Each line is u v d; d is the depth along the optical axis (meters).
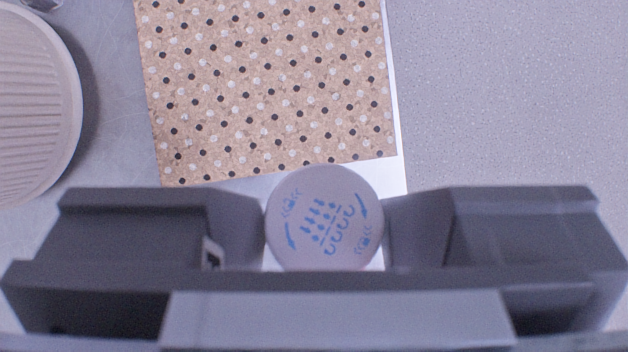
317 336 0.053
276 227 0.147
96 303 0.060
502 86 1.277
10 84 0.276
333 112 0.398
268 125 0.395
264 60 0.388
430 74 1.257
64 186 0.393
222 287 0.059
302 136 0.399
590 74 1.294
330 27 0.388
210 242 0.078
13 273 0.060
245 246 0.117
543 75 1.283
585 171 1.333
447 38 1.247
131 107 0.389
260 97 0.391
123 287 0.059
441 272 0.060
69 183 0.393
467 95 1.273
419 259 0.101
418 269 0.061
